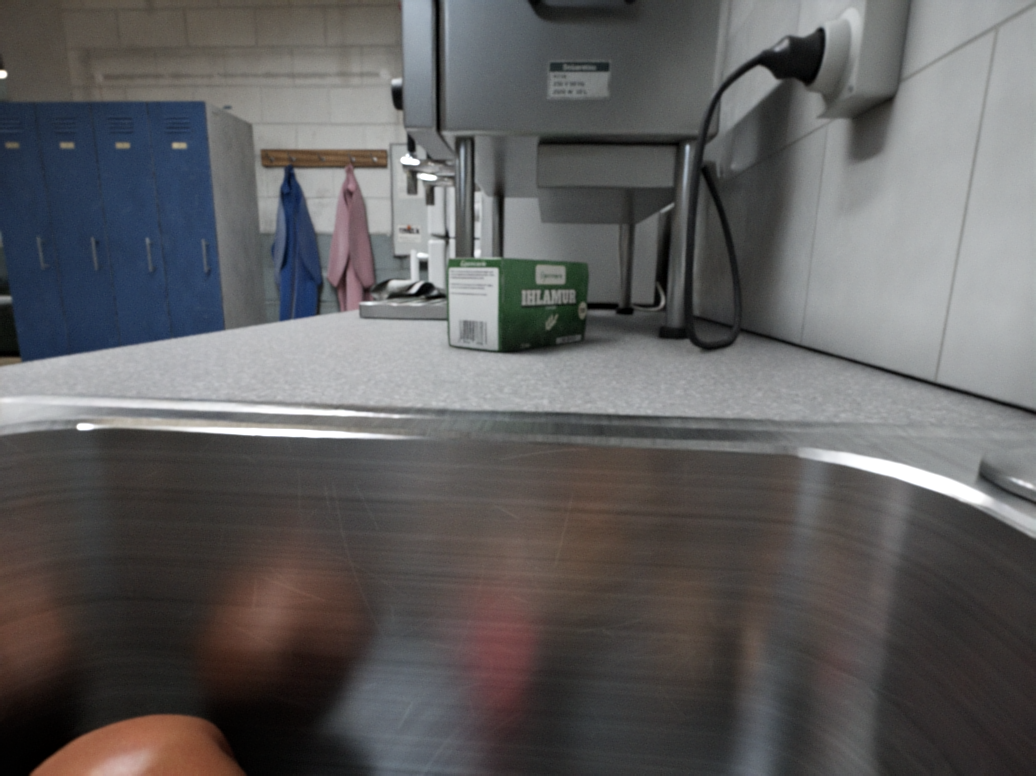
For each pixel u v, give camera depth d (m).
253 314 3.302
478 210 1.161
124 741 0.183
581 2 0.531
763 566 0.216
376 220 3.283
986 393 0.309
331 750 0.243
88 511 0.234
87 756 0.178
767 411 0.276
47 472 0.227
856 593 0.200
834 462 0.203
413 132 0.572
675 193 0.582
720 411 0.274
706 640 0.223
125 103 2.816
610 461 0.216
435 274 1.664
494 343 0.468
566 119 0.553
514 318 0.472
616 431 0.226
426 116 0.560
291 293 3.278
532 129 0.557
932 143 0.361
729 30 0.820
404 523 0.226
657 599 0.222
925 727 0.176
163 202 2.902
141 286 3.003
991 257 0.308
